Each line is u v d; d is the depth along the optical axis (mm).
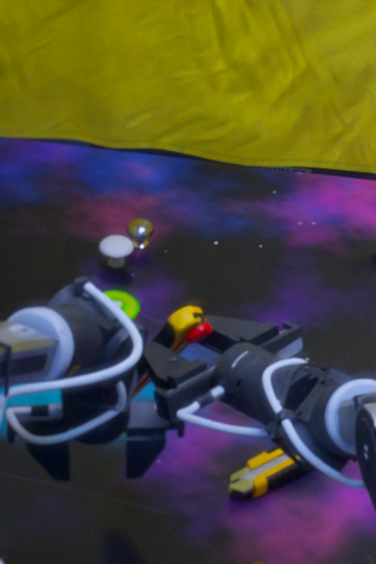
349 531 1586
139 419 1414
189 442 1663
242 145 2058
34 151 2054
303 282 1892
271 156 2069
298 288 1883
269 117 2034
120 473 1619
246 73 1997
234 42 1974
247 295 1863
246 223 1974
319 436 1283
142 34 1986
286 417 1319
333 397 1249
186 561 1535
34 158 2041
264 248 1938
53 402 1691
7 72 2018
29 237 1911
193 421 1377
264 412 1363
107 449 1644
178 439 1665
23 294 1826
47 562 1518
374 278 1911
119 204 1981
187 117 2050
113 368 1192
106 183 2013
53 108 2056
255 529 1576
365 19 1958
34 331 1204
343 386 1253
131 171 2039
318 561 1551
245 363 1394
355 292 1887
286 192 2035
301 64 1996
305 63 1995
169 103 2044
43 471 1611
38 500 1579
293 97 2022
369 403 1139
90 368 1263
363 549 1569
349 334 1825
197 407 1388
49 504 1576
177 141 2075
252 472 1619
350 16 1957
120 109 2044
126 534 1555
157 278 1872
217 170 2059
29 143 2067
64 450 1429
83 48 2003
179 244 1928
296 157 2075
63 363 1213
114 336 1281
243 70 1995
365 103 2027
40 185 1996
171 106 2046
